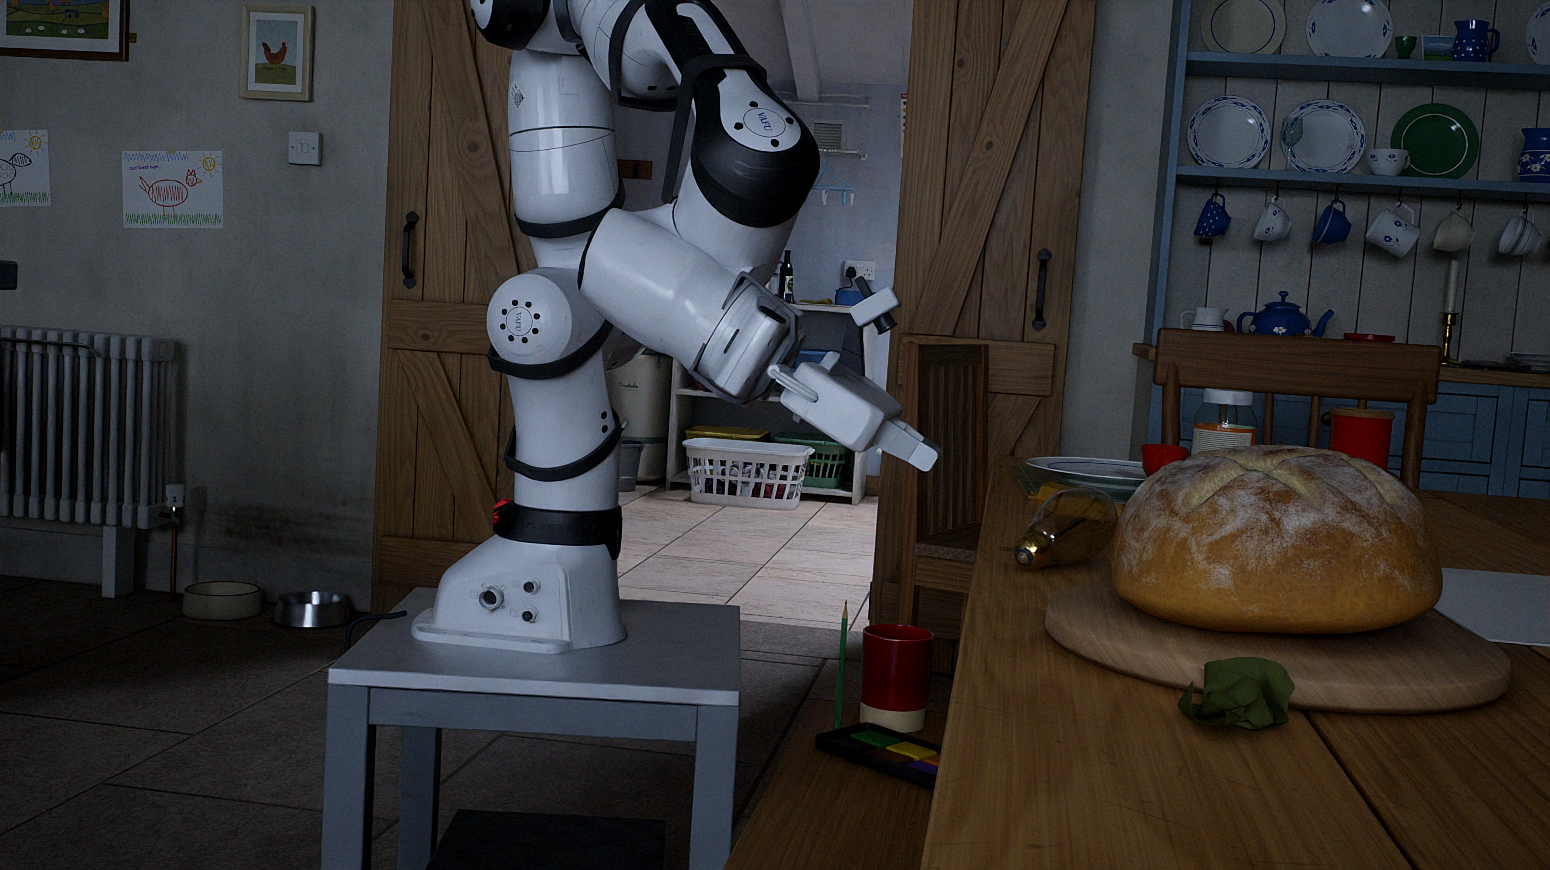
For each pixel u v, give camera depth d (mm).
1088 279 3754
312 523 4136
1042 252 3682
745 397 1132
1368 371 2265
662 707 1420
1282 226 3439
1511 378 3173
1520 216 3372
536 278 1461
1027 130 3669
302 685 3367
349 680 1406
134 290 4160
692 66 1180
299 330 4094
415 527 4004
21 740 2868
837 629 4290
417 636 1537
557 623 1533
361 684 1407
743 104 1148
